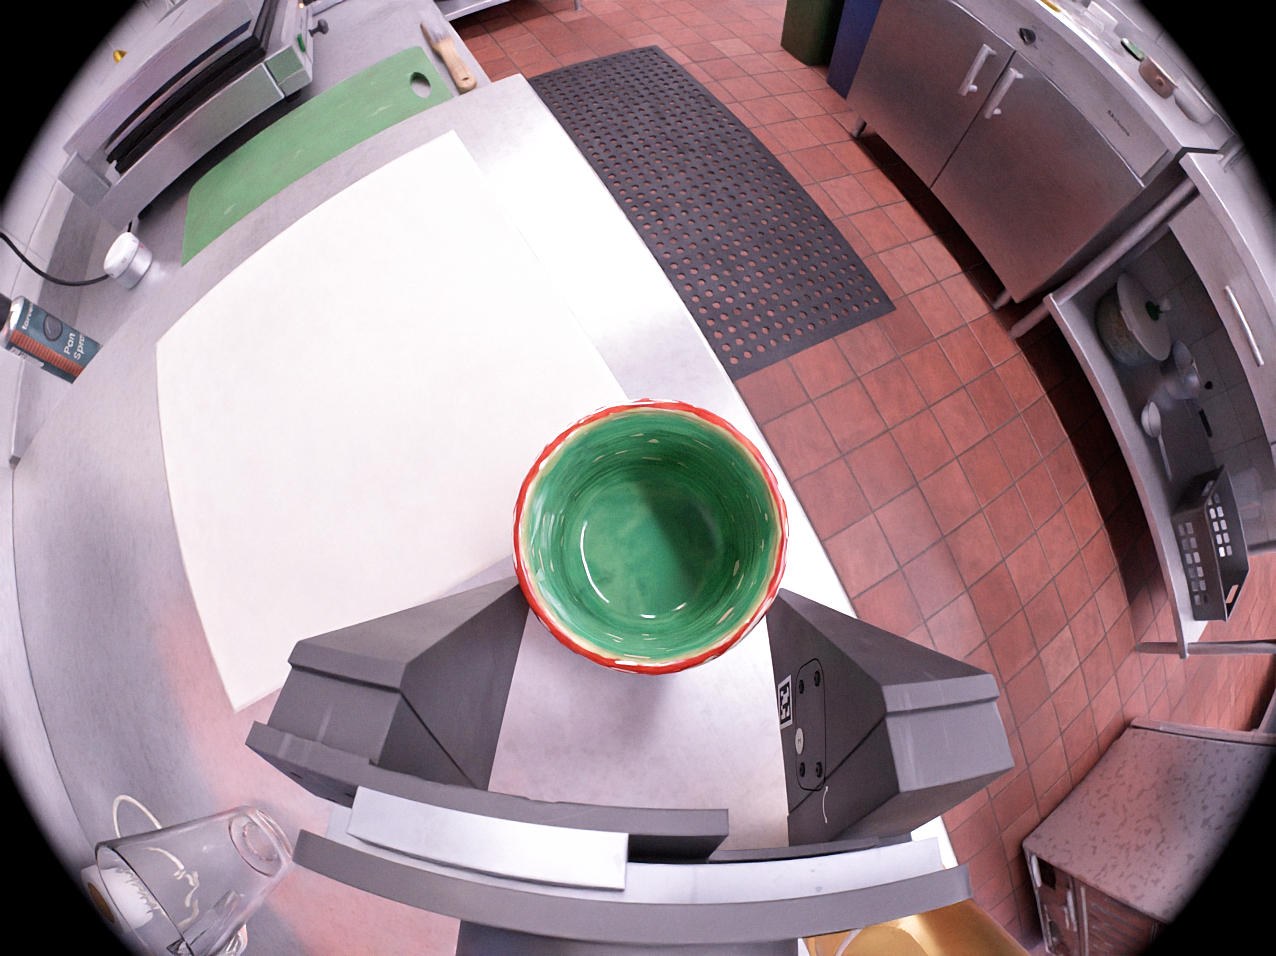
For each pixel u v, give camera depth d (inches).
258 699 8.55
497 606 5.18
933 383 48.46
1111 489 45.91
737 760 8.45
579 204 10.96
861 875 2.08
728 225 52.14
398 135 11.82
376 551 9.28
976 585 43.93
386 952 7.20
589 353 10.10
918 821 3.12
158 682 8.47
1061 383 48.83
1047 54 22.17
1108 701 40.15
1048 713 40.50
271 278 10.79
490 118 11.81
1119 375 38.60
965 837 37.88
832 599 9.07
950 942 3.72
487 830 2.18
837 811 3.25
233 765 8.15
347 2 21.22
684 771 8.42
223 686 8.57
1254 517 30.63
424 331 10.26
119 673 8.42
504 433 9.76
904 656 3.50
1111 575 43.58
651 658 5.82
